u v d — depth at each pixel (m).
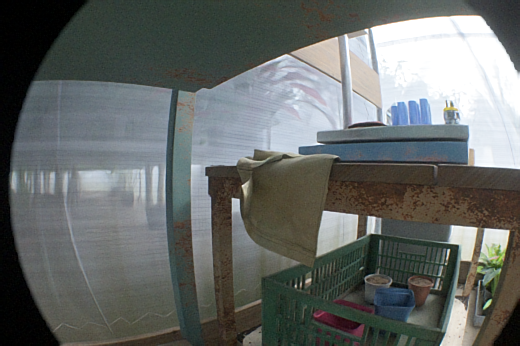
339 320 0.573
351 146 0.472
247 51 0.189
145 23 0.122
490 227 0.165
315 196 0.310
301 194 0.331
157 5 0.104
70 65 0.142
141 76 0.218
